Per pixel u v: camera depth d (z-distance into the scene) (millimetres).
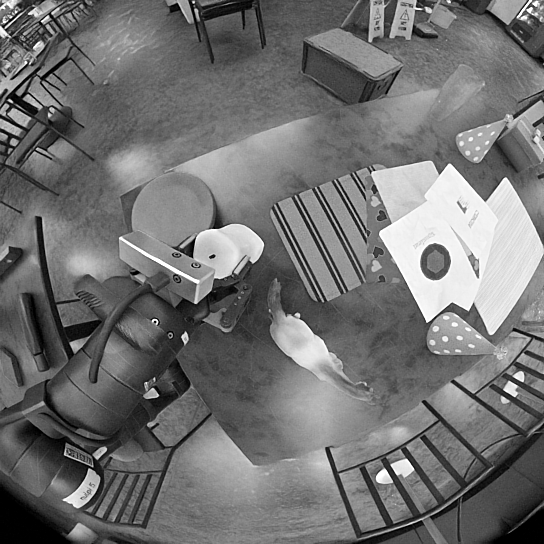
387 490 711
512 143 424
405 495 232
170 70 1462
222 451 855
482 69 1601
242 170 442
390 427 892
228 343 369
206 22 1657
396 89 1410
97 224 1169
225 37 1561
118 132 1323
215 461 828
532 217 424
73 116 1396
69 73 1596
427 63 1527
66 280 1082
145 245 165
